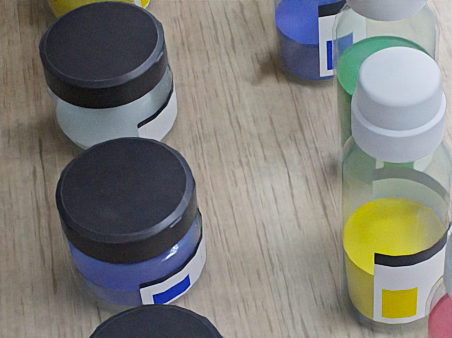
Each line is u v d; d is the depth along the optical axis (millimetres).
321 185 516
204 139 536
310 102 546
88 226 452
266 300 482
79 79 500
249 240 501
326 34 527
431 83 394
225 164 527
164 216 453
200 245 479
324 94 548
